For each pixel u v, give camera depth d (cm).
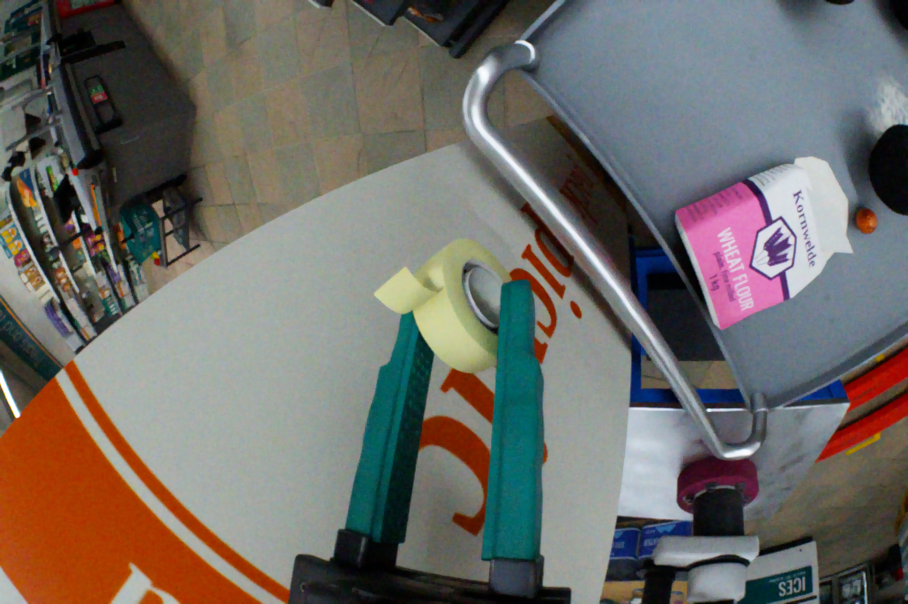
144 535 7.6
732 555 32.8
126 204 163.7
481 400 23.7
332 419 16.3
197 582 8.1
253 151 159.4
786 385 31.4
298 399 15.6
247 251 16.9
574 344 36.0
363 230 23.7
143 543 7.4
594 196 76.7
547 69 25.8
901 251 15.6
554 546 21.3
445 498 18.2
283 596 10.2
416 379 12.1
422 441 19.2
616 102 25.2
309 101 128.4
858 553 133.3
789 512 147.8
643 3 18.7
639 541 126.9
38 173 121.0
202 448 11.3
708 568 34.0
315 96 125.9
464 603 6.1
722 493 42.8
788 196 19.1
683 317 87.0
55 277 220.7
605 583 119.6
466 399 22.9
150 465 9.3
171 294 12.9
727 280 24.4
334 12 98.7
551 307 36.3
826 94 14.5
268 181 168.0
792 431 37.0
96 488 6.9
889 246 16.5
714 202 24.1
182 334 12.7
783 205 19.7
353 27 101.1
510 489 8.4
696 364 126.7
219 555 9.5
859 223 17.3
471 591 7.5
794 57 14.5
